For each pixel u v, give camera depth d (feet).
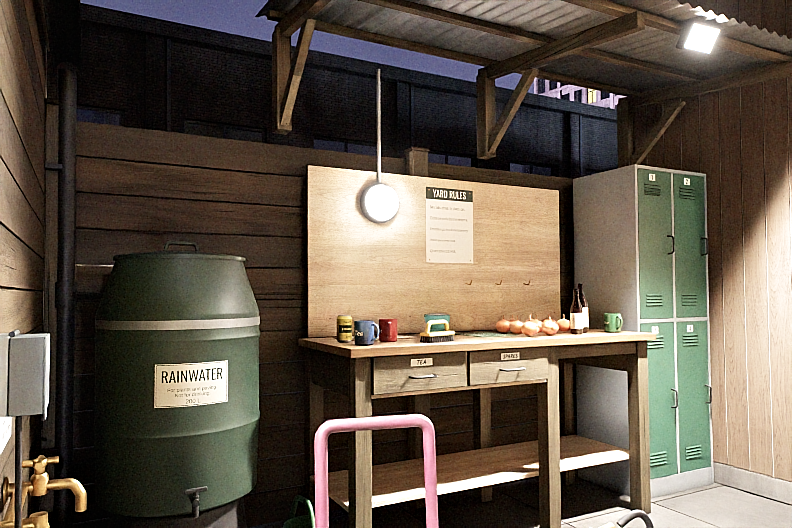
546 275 11.321
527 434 11.412
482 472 8.847
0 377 2.506
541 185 11.775
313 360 8.737
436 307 10.144
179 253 6.517
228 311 6.658
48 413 7.472
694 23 8.365
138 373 6.274
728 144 11.131
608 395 10.898
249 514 8.889
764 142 10.572
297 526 7.408
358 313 9.456
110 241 8.124
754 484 10.654
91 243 8.016
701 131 11.618
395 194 9.548
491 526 9.147
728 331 11.093
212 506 6.475
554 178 11.941
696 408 10.991
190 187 8.636
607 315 9.933
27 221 5.418
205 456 6.419
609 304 10.894
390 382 7.493
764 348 10.512
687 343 10.934
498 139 10.665
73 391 7.626
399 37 9.994
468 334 9.485
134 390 6.273
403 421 3.652
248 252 9.001
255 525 8.927
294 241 9.347
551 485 8.717
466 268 10.461
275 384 9.133
